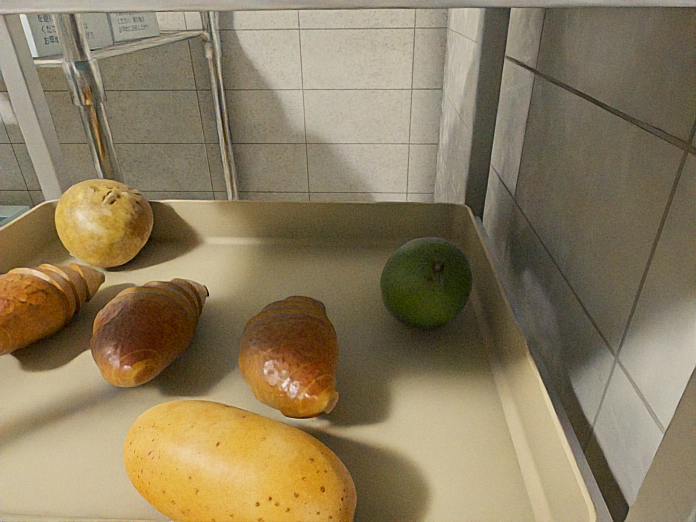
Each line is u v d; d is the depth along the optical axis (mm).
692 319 171
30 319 302
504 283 340
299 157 943
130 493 229
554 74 310
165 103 904
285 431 194
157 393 287
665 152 189
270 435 190
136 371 254
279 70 864
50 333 321
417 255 302
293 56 851
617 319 224
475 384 291
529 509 220
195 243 461
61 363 312
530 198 356
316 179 963
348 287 389
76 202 393
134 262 430
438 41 827
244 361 261
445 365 306
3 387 293
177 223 457
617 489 221
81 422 268
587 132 260
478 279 374
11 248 406
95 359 270
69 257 440
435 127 900
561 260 294
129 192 414
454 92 725
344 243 455
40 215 441
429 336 332
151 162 963
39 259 435
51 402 281
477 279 377
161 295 298
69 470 241
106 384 294
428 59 842
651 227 197
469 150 415
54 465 243
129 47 570
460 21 679
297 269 415
